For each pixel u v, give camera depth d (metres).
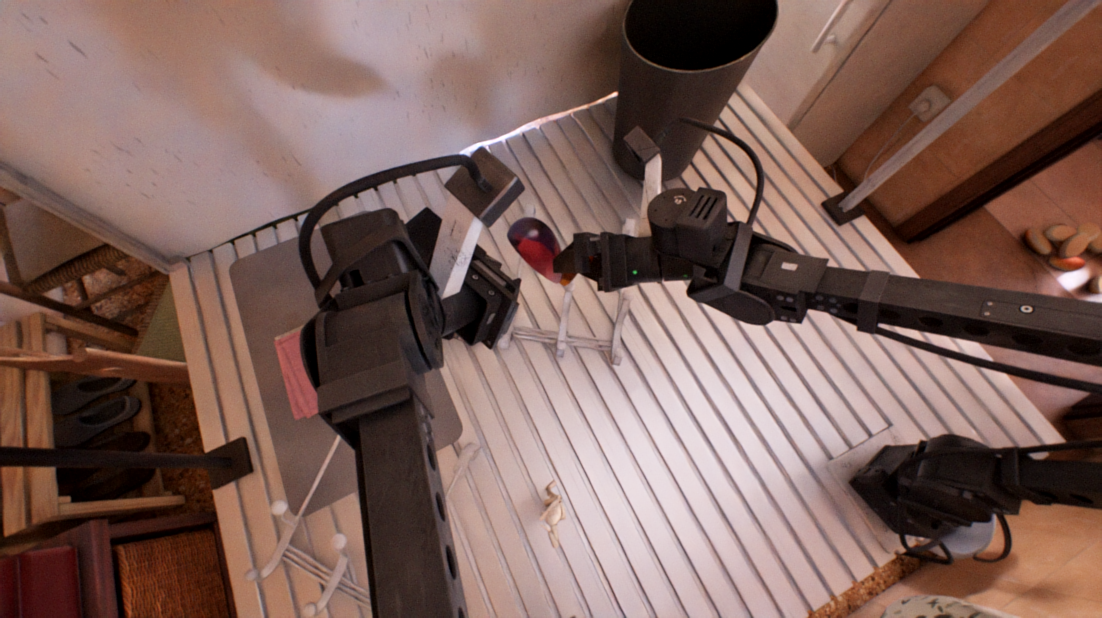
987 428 0.720
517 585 0.633
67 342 1.687
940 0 1.166
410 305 0.272
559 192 0.886
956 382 0.748
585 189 0.888
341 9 0.588
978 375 0.753
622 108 0.754
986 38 1.381
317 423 0.712
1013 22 1.312
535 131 0.943
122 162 0.628
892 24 1.163
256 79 0.610
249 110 0.643
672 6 0.738
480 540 0.654
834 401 0.734
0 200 1.677
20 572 0.881
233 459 0.682
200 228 0.784
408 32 0.652
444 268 0.362
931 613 1.012
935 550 1.210
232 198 0.767
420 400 0.261
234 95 0.616
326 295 0.317
